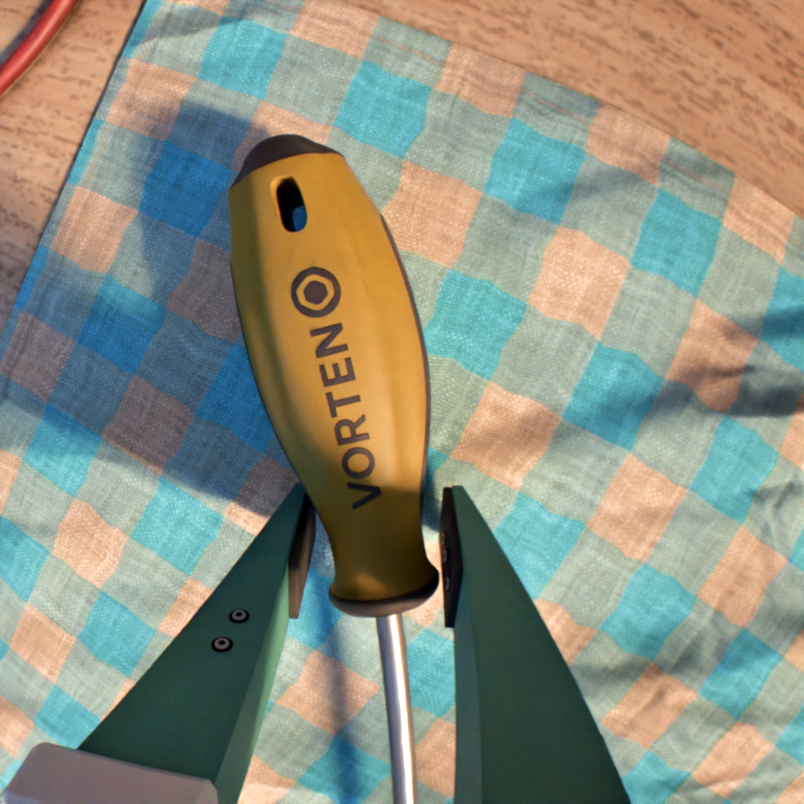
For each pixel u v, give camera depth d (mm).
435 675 133
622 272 105
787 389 83
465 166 121
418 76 124
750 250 86
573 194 109
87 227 171
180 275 159
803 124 71
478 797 57
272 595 104
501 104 114
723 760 88
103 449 175
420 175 127
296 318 112
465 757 71
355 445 110
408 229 130
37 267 180
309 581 149
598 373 110
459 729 80
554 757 56
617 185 103
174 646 97
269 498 152
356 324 107
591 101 103
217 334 156
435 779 133
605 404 110
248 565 115
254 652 92
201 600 164
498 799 54
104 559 178
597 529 112
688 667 97
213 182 152
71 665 187
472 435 127
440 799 132
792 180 76
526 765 57
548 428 117
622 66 98
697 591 97
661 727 100
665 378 101
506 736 62
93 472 177
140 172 162
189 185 156
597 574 112
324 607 147
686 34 86
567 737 58
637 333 104
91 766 73
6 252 187
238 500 156
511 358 121
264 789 158
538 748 58
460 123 120
